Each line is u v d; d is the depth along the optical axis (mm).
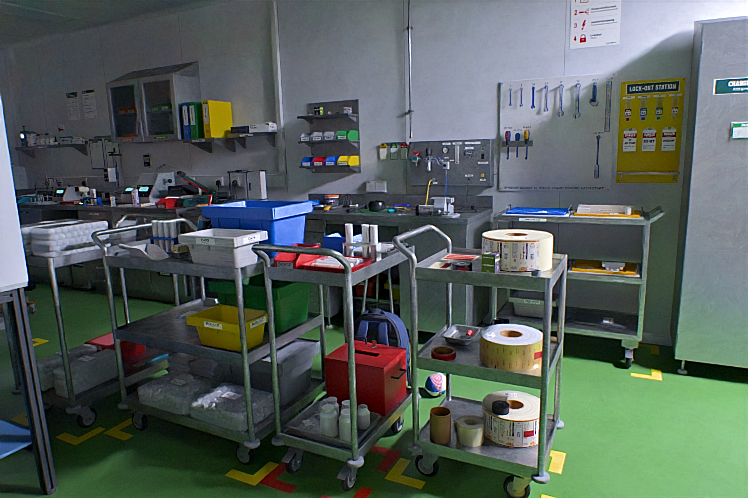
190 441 2372
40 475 1988
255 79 4502
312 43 4182
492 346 1848
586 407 2578
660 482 1976
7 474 2139
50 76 5781
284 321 2288
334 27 4067
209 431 2169
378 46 3929
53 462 2222
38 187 6265
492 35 3537
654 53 3122
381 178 4121
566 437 2315
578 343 3430
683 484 1958
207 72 4732
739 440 2234
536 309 3352
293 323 2356
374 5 3884
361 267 1921
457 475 2068
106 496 1988
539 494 1935
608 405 2590
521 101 3518
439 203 3178
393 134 4005
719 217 2655
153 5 4675
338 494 1973
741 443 2211
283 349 2425
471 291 3364
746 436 2263
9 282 1809
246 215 2185
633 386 2786
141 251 2215
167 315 2593
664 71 3116
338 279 1807
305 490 2002
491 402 2074
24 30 5346
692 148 2681
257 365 2308
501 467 1855
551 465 2112
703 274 2736
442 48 3710
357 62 4033
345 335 2534
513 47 3489
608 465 2097
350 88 4101
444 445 1987
